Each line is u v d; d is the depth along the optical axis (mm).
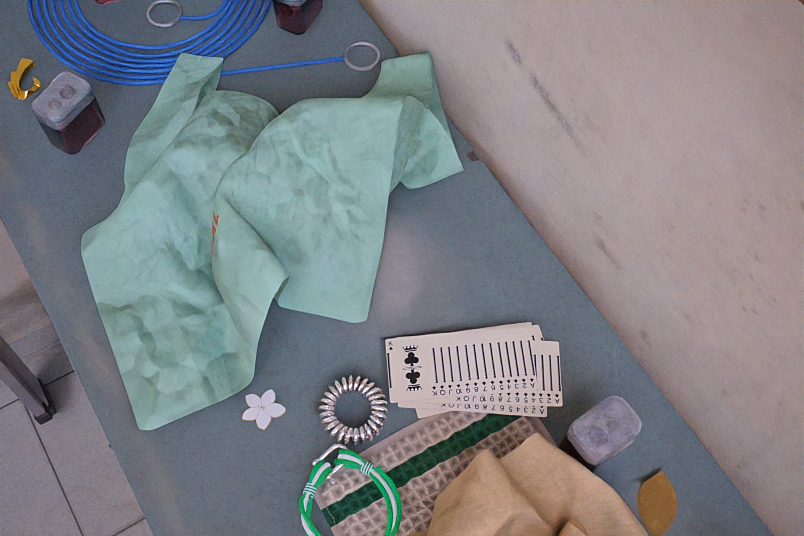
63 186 819
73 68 876
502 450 711
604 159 695
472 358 735
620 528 667
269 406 727
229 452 711
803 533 698
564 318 766
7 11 910
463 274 784
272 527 686
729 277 624
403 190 822
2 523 1517
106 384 735
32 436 1584
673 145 609
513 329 746
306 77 878
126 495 1540
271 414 724
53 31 896
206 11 914
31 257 786
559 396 720
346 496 694
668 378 771
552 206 810
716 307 655
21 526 1515
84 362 744
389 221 807
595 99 666
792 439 650
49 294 771
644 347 783
